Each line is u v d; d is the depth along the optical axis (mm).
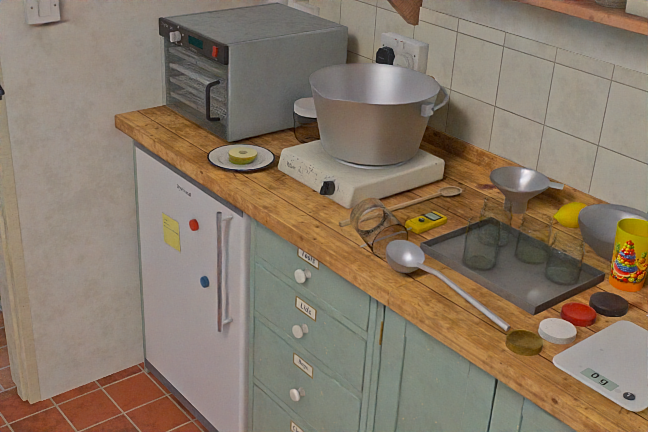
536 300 1643
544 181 1988
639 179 1883
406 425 1821
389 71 2163
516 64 2067
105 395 2734
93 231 2582
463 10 2165
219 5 2563
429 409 1747
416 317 1613
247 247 2142
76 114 2403
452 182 2127
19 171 2359
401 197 2034
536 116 2059
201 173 2122
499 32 2084
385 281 1685
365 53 2480
